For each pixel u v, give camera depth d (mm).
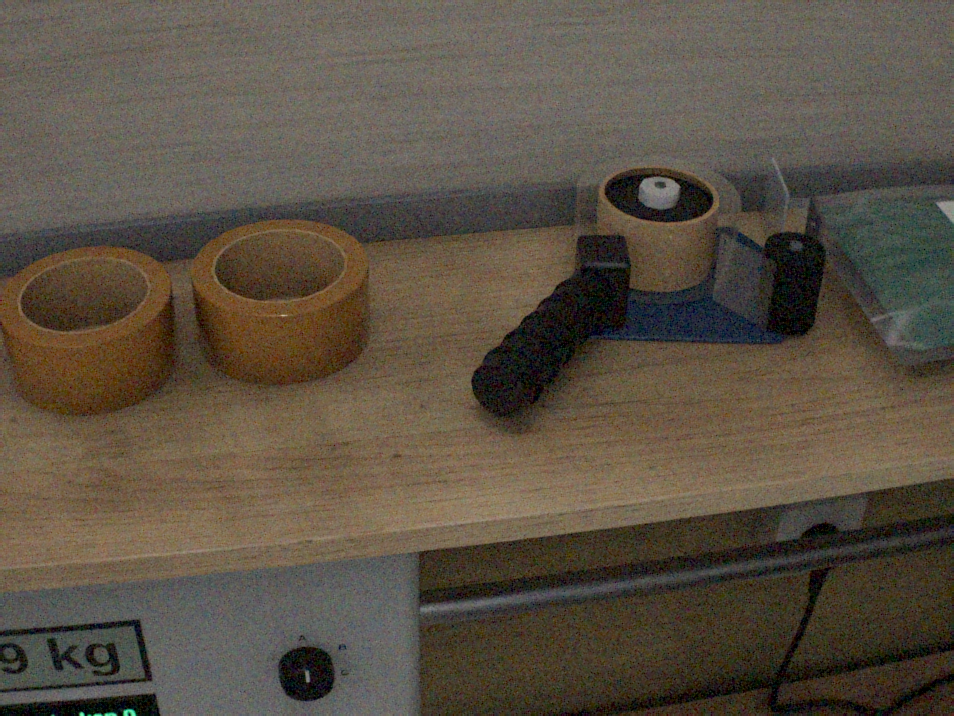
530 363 760
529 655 1311
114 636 780
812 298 843
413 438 777
